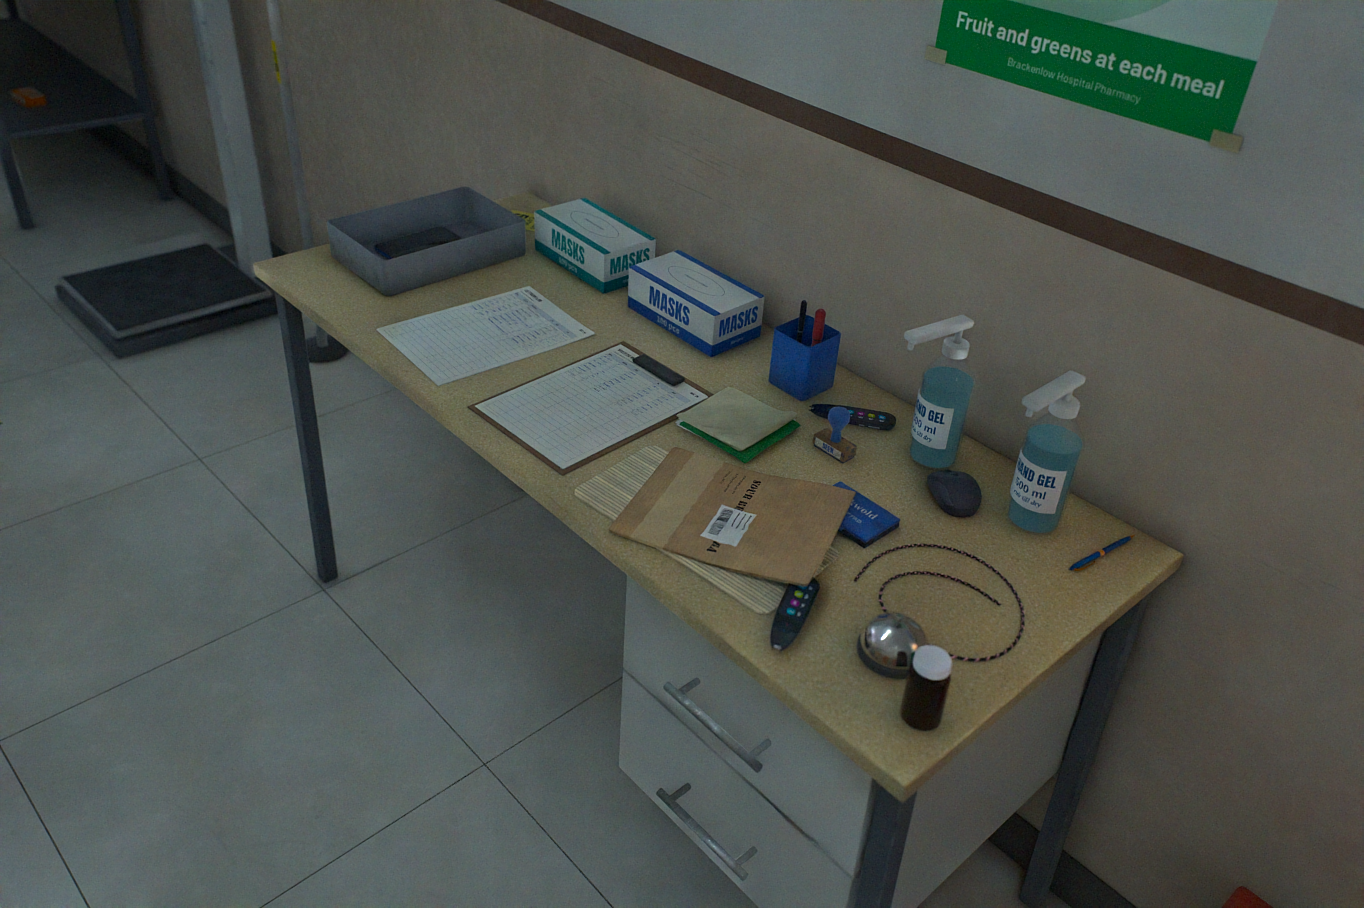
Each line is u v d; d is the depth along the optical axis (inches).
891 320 71.74
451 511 107.14
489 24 92.99
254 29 124.89
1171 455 60.75
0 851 76.66
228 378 123.41
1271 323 54.74
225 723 85.63
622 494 62.85
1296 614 58.82
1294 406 55.28
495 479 111.59
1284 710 61.18
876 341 73.26
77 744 83.64
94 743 83.75
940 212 66.28
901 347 71.87
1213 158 54.14
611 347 75.96
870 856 53.03
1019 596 58.24
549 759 84.36
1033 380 65.44
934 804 57.87
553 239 85.07
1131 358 60.52
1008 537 62.12
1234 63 52.13
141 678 88.80
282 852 77.22
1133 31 54.88
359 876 76.03
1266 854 65.10
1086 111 57.85
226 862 76.49
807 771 54.23
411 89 105.37
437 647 92.85
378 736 85.26
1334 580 56.82
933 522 62.76
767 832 58.65
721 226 80.50
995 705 52.07
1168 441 60.60
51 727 84.77
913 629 53.08
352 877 75.95
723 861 59.41
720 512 61.80
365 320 77.03
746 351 76.89
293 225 135.40
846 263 72.93
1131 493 63.28
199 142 147.73
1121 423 62.25
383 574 99.55
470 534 104.58
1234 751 64.24
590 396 70.71
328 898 74.70
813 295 76.05
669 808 65.59
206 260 138.72
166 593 96.35
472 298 80.55
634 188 86.28
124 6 144.95
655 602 59.34
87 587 96.50
